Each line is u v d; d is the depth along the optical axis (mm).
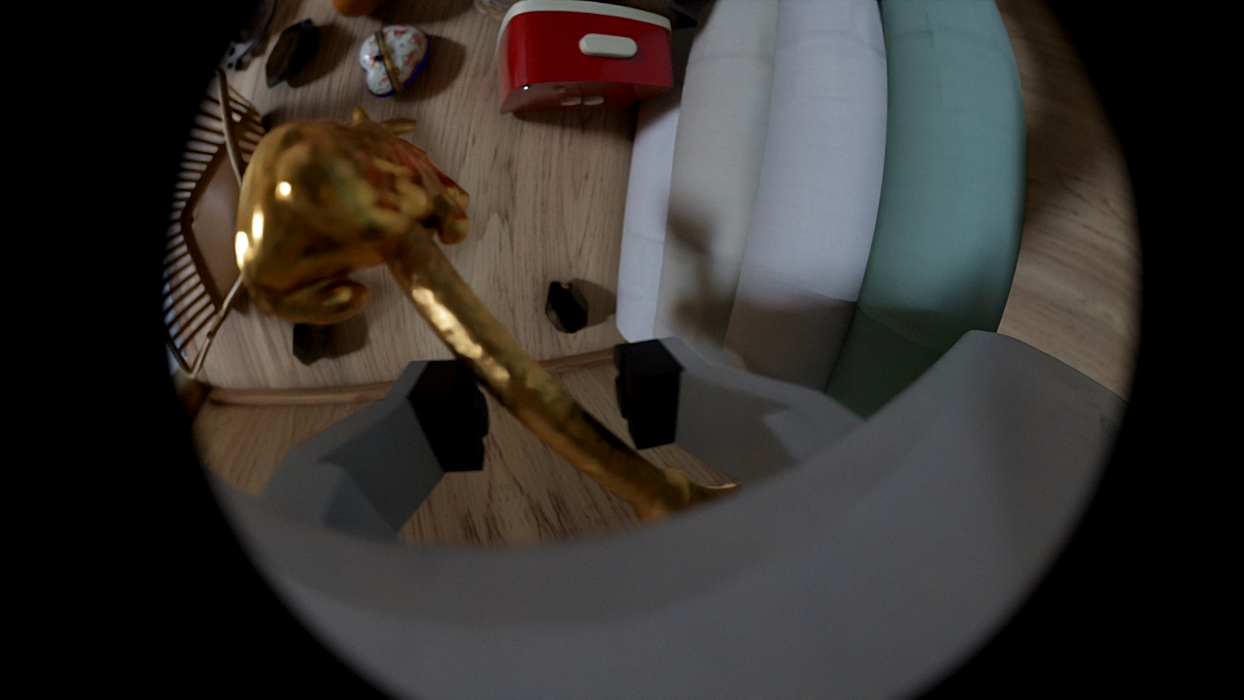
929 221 76
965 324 69
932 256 75
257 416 70
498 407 210
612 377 282
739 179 158
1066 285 102
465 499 124
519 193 214
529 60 116
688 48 186
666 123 205
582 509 142
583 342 297
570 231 251
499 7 133
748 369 148
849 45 87
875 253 105
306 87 72
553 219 238
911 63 66
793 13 102
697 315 187
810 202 117
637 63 147
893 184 91
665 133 207
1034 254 144
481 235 206
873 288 102
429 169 53
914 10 53
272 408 89
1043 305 134
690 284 187
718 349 192
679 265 190
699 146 167
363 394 158
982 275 62
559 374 272
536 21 107
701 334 188
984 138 51
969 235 63
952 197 65
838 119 102
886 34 77
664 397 51
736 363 158
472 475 143
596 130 231
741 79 139
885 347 95
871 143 98
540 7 103
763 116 147
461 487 131
